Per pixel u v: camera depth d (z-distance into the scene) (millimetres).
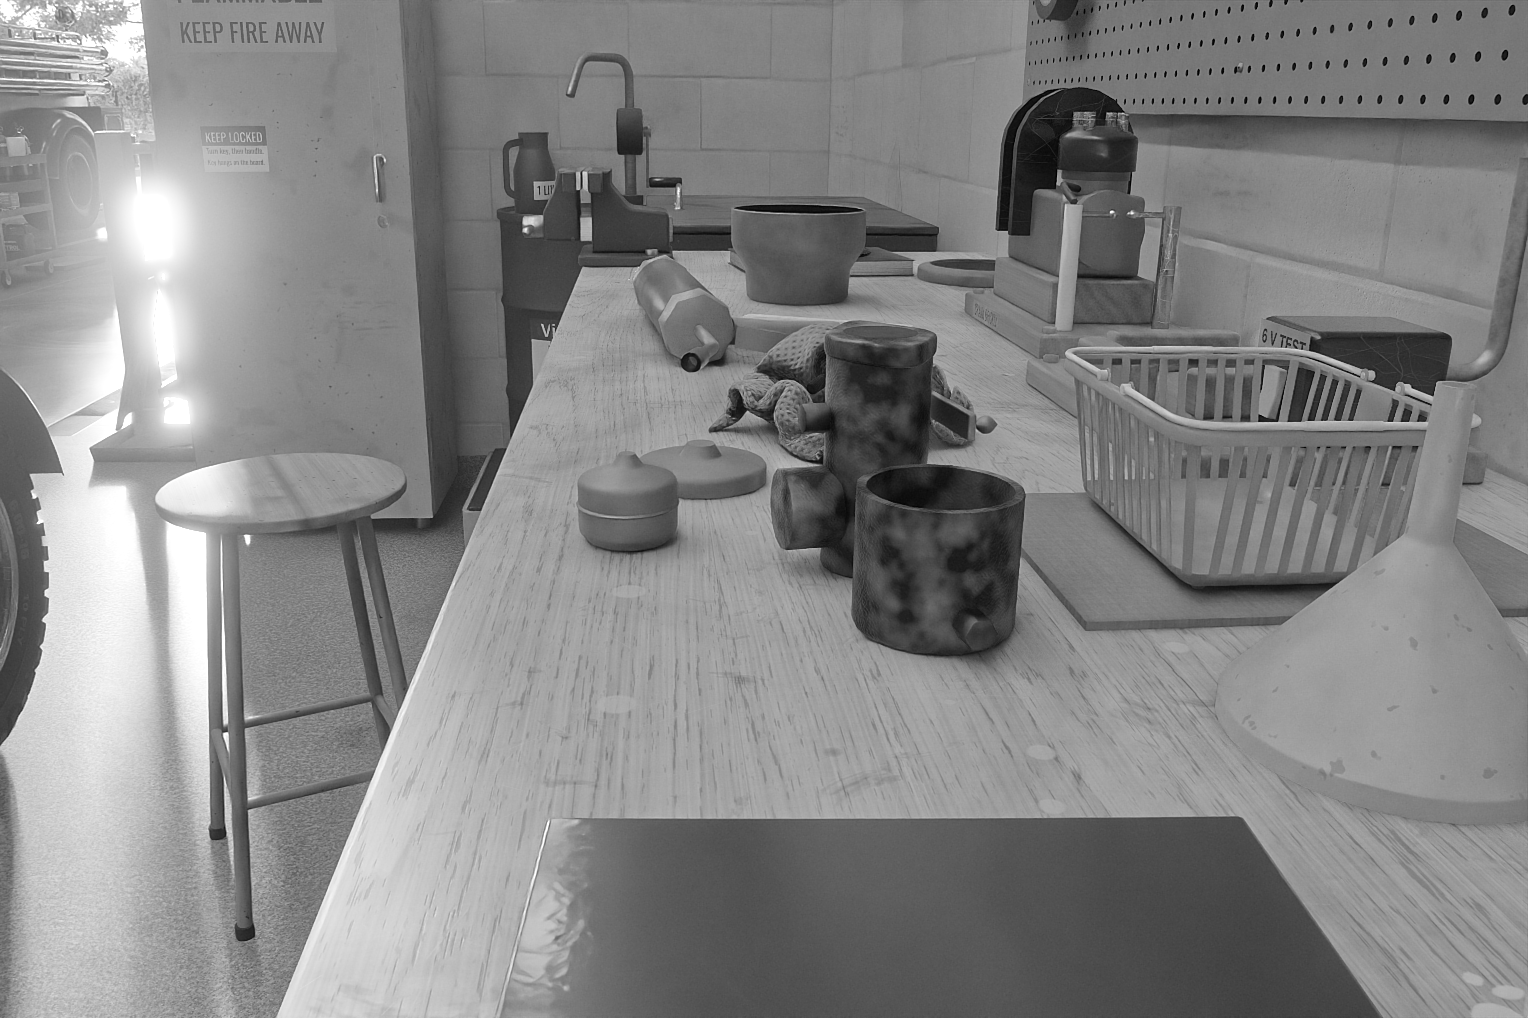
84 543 3258
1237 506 648
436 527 3427
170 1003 1580
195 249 3065
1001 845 332
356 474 1755
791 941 292
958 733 422
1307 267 981
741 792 383
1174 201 1228
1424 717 376
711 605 528
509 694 445
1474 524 648
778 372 844
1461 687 378
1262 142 1046
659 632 500
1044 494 675
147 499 3633
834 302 1365
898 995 274
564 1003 270
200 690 2446
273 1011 1573
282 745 2241
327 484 1707
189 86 2945
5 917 1738
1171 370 925
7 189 10376
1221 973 282
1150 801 380
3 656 2202
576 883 313
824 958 286
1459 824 368
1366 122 889
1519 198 706
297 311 3137
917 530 466
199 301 3106
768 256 1324
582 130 3502
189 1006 1576
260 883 1837
